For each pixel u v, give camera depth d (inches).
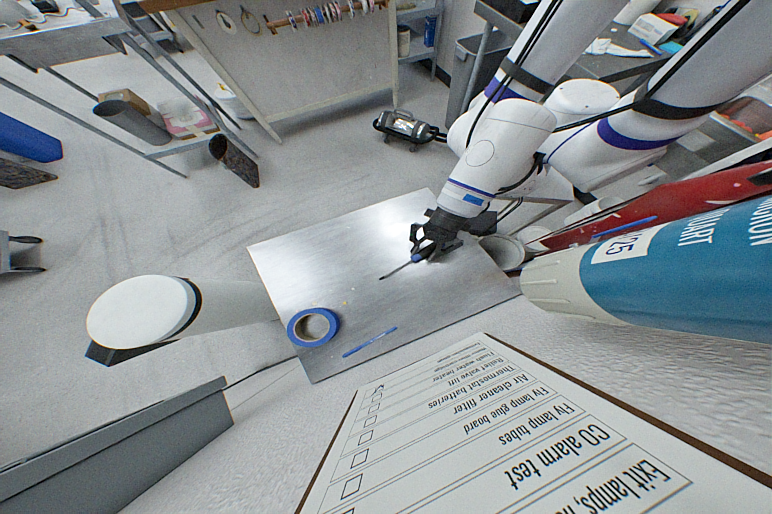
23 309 51.02
